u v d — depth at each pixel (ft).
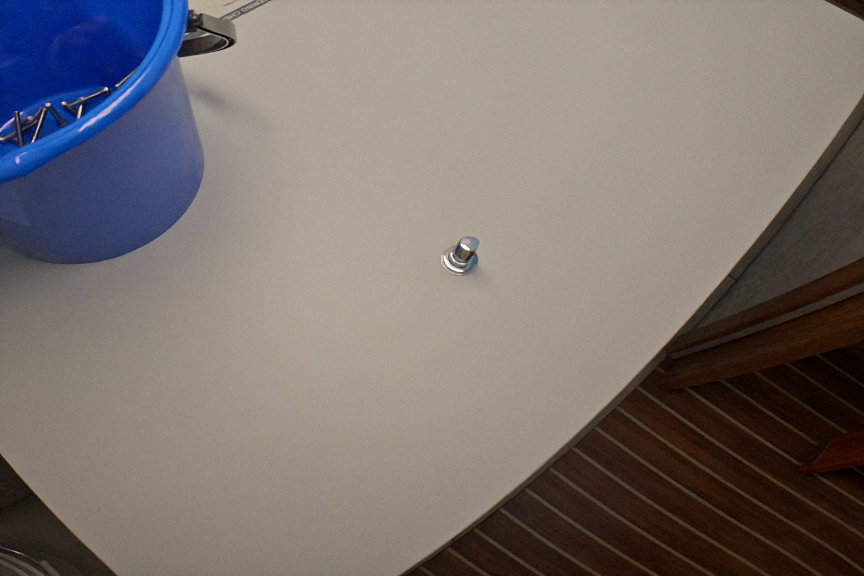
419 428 1.468
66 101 2.137
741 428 3.153
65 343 1.603
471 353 1.616
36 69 2.067
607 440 3.170
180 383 1.542
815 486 2.794
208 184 1.986
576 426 1.461
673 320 1.667
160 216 1.764
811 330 2.250
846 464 2.560
